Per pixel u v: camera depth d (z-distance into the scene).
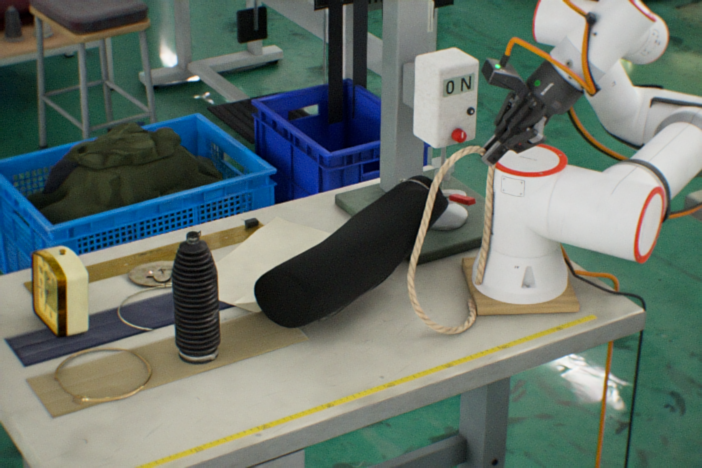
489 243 2.278
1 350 2.170
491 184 2.224
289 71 5.154
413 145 2.543
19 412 2.033
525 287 2.264
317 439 2.036
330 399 2.067
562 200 2.178
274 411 2.040
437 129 2.378
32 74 5.107
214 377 2.113
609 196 2.154
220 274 2.370
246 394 2.076
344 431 2.057
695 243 4.076
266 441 1.988
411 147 2.542
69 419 2.019
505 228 2.238
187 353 2.137
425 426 3.308
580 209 2.165
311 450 3.225
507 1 5.818
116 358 2.151
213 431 1.998
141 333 2.213
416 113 2.417
